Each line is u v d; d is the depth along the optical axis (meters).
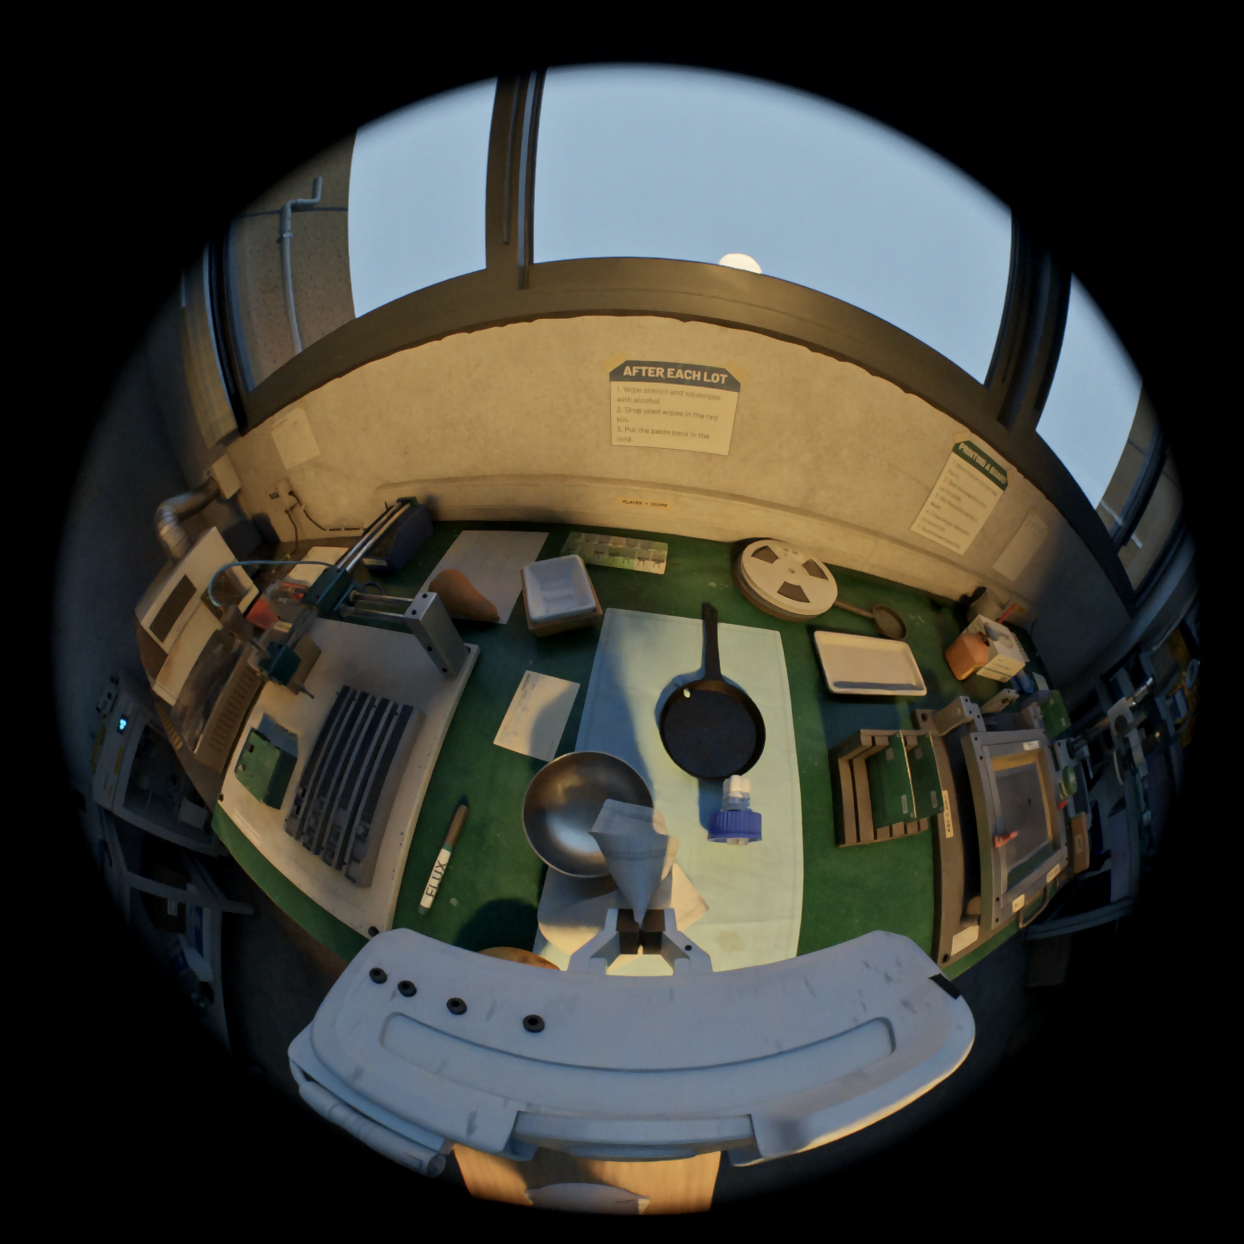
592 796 0.304
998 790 0.229
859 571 0.599
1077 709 0.665
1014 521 0.353
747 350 0.329
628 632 0.451
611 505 0.554
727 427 0.434
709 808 0.310
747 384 0.372
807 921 0.224
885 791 0.268
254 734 0.256
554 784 0.296
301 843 0.200
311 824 0.215
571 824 0.286
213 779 0.241
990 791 0.217
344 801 0.249
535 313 0.313
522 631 0.446
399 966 0.053
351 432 0.453
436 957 0.064
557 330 0.336
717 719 0.373
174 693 0.240
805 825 0.293
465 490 0.549
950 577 0.503
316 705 0.330
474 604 0.426
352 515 0.639
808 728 0.368
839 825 0.281
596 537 0.556
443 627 0.335
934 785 0.235
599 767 0.306
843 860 0.262
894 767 0.264
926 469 0.379
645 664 0.420
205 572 0.328
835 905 0.230
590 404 0.435
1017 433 0.221
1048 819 0.166
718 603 0.494
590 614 0.421
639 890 0.115
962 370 0.227
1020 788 0.220
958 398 0.251
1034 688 0.396
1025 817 0.188
